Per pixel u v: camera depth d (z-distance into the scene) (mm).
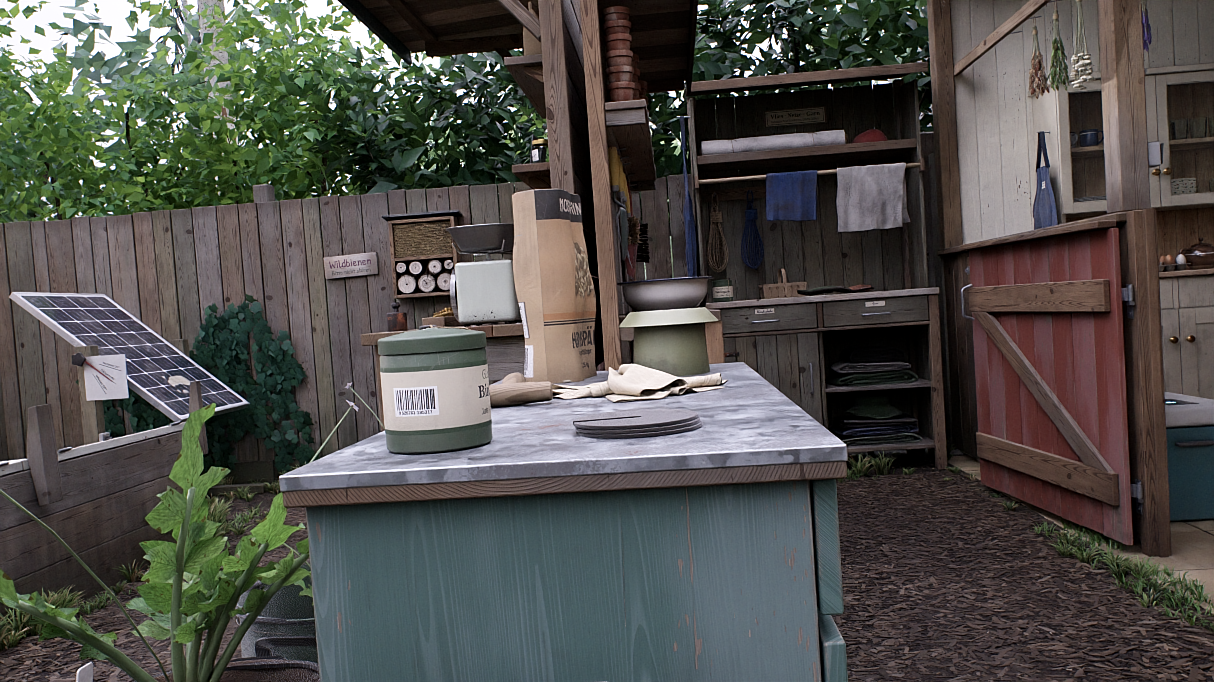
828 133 4359
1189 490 3048
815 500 736
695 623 744
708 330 2334
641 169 3374
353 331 4948
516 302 2482
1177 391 4067
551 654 755
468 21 3765
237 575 1039
